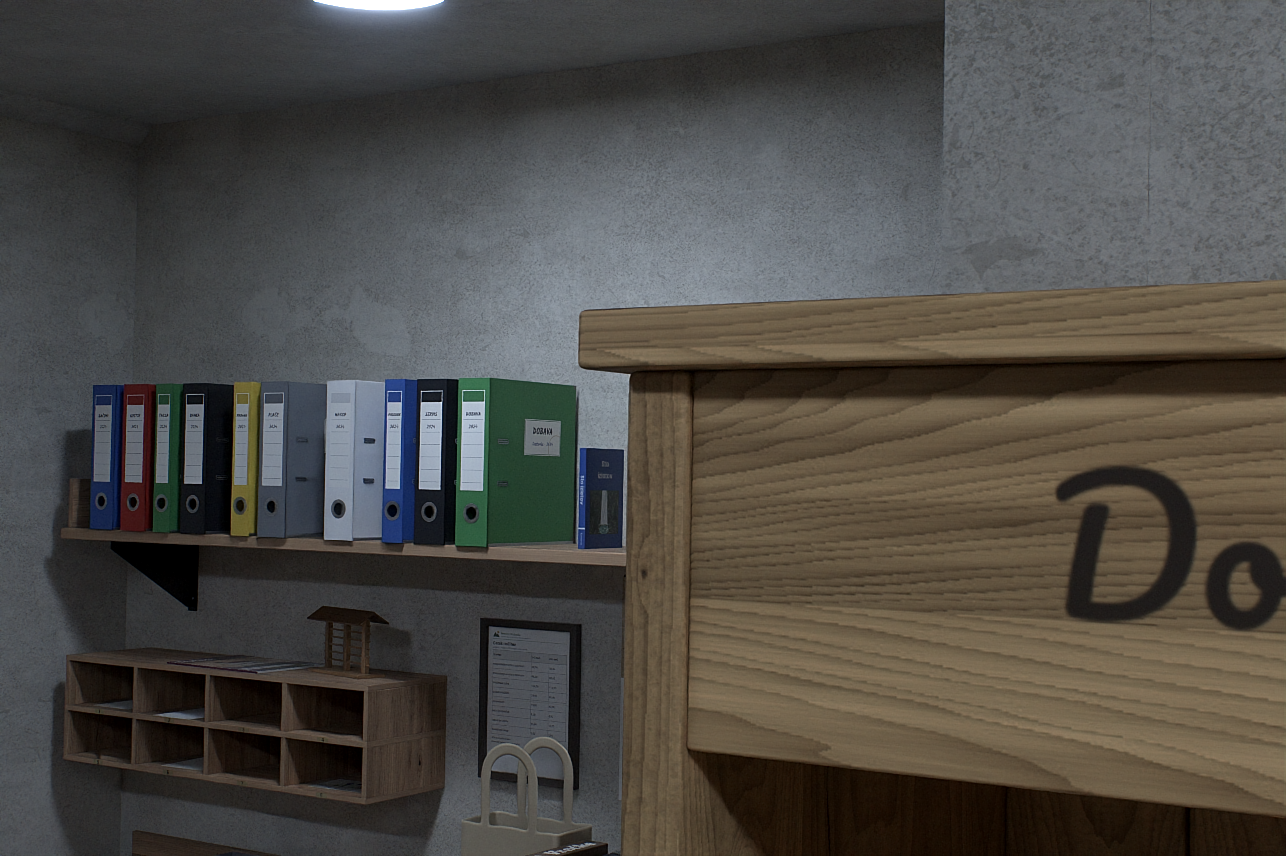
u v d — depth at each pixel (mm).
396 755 3651
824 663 675
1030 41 1014
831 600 674
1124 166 983
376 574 3905
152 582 4283
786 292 3381
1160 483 608
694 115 3504
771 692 687
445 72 3714
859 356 651
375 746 3598
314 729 3740
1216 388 600
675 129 3527
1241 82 951
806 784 794
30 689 4094
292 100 4021
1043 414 632
